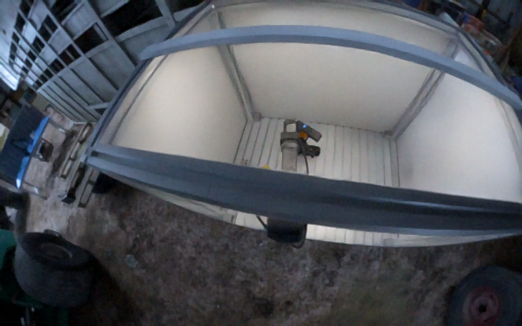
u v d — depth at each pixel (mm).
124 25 2307
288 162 492
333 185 155
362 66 584
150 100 367
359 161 874
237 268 1452
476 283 744
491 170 247
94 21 514
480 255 1048
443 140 468
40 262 702
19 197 1880
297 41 243
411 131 710
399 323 1021
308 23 484
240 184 175
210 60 573
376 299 1175
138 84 285
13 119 2783
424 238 454
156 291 1396
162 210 1751
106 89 1152
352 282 1281
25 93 3159
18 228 2005
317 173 865
